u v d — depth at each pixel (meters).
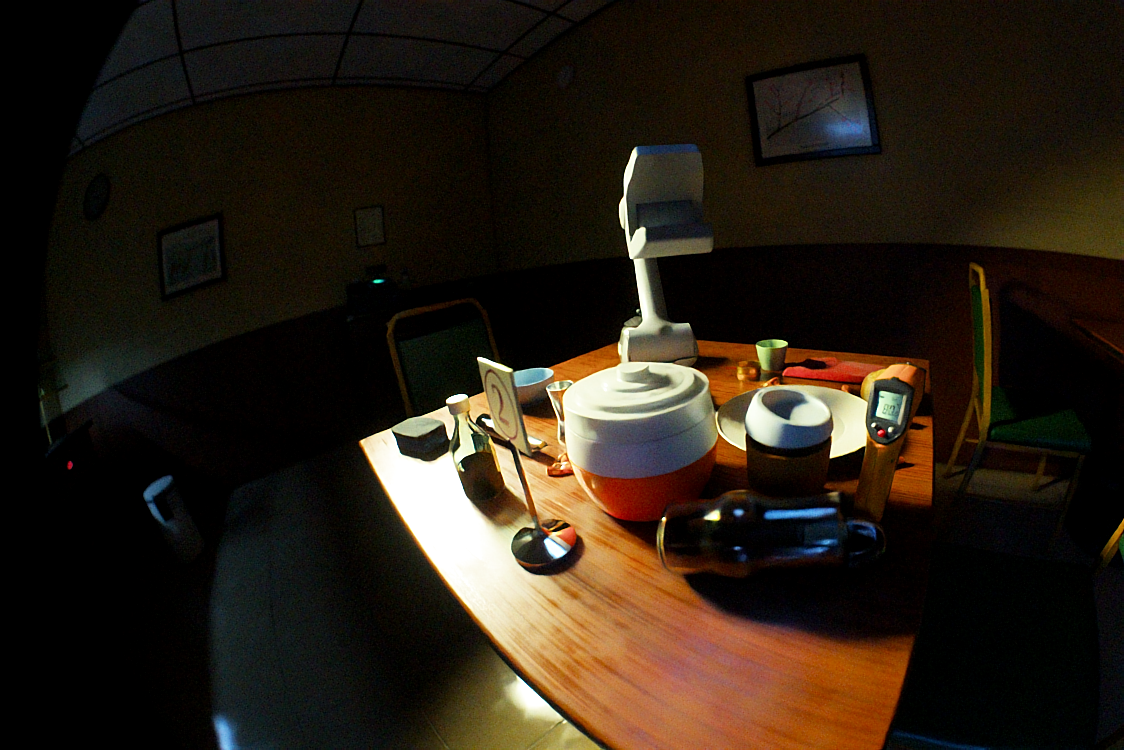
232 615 0.503
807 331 1.706
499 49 2.065
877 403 0.312
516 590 0.281
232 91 0.910
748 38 1.430
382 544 1.180
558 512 0.397
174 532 0.529
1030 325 1.069
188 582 0.466
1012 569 0.413
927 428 0.471
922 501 0.331
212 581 0.579
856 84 1.231
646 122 1.909
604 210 2.265
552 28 1.955
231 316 1.351
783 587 0.268
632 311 2.335
